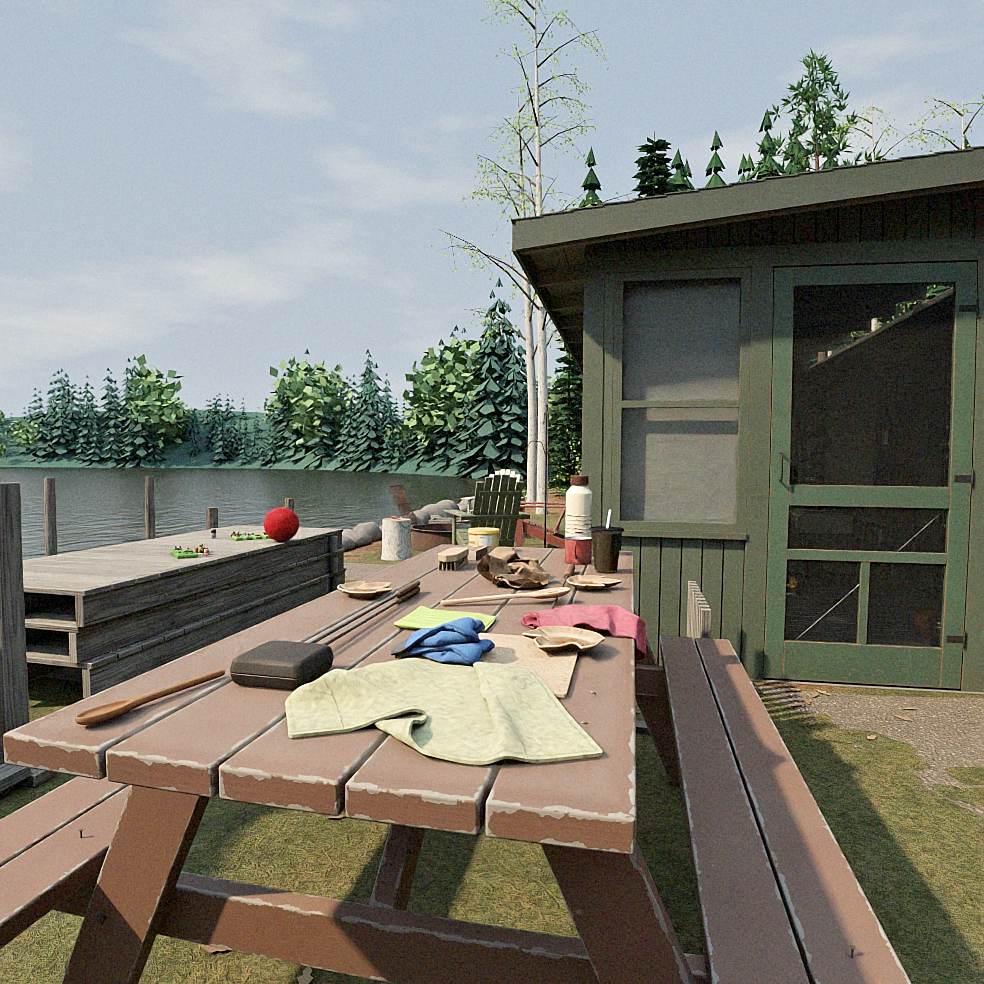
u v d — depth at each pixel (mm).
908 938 1389
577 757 689
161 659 2955
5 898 874
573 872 801
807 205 2761
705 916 870
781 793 1204
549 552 2298
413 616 1282
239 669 899
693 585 2977
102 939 962
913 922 1440
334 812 641
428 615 1294
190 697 861
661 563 3234
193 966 1307
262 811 1923
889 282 2938
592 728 779
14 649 2057
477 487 6116
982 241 2846
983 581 2910
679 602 3229
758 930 840
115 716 768
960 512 2918
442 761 689
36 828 1050
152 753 694
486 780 650
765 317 3060
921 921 1442
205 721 784
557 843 595
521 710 805
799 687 3036
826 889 922
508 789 631
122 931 953
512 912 1497
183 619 3152
